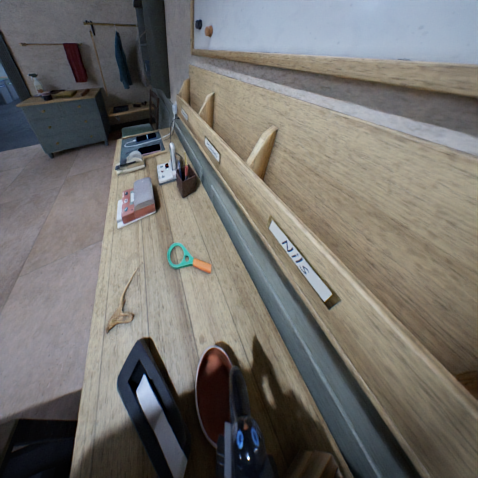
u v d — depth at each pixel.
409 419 0.120
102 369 0.299
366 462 0.224
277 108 0.268
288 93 0.256
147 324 0.347
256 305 0.372
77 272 1.008
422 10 0.124
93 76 2.231
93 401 0.272
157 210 0.587
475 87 0.105
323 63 0.187
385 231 0.163
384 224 0.163
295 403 0.270
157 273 0.425
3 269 1.022
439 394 0.104
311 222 0.241
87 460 0.234
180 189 0.637
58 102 1.800
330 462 0.183
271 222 0.232
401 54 0.137
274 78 0.277
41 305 0.881
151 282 0.409
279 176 0.288
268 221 0.238
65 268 1.026
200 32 0.510
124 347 0.321
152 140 1.005
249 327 0.343
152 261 0.448
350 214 0.191
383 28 0.144
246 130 0.359
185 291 0.394
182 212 0.579
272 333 0.336
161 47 1.038
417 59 0.129
